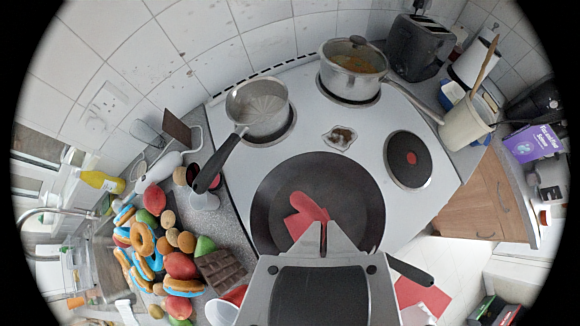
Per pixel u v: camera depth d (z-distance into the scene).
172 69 0.276
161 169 0.321
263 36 0.328
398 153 0.311
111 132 0.271
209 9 0.197
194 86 0.362
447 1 0.247
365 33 0.416
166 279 0.201
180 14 0.172
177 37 0.215
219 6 0.201
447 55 0.264
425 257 0.894
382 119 0.349
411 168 0.296
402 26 0.249
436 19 0.359
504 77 0.271
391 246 0.261
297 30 0.346
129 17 0.109
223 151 0.271
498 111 0.291
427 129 0.326
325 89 0.384
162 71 0.262
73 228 0.344
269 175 0.288
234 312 0.204
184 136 0.357
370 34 0.425
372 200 0.269
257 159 0.353
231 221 0.313
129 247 0.311
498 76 0.305
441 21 0.370
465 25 0.323
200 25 0.221
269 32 0.323
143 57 0.198
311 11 0.295
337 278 0.052
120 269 0.413
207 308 0.165
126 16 0.103
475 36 0.310
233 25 0.262
